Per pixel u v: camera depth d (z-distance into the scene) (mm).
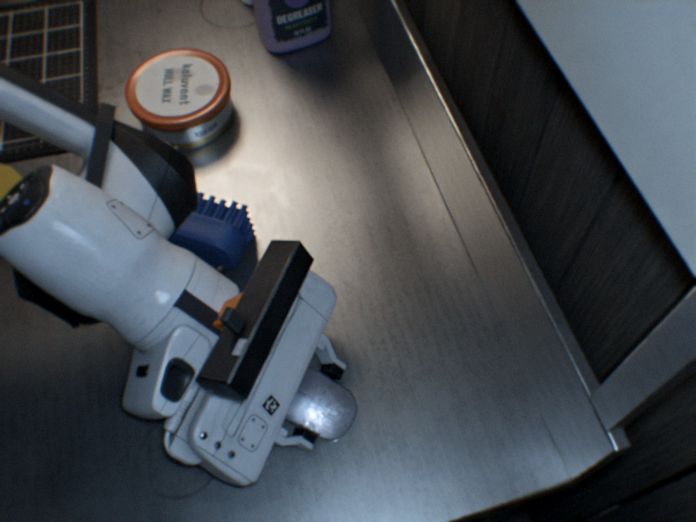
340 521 564
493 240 606
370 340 649
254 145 780
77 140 542
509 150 948
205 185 751
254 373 442
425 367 633
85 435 607
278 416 547
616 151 378
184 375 481
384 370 633
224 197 742
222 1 913
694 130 308
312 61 849
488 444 594
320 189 744
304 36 841
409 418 608
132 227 464
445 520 563
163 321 474
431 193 738
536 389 601
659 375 384
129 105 746
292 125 794
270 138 784
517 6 803
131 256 456
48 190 435
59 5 911
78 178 460
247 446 523
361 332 653
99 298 454
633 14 329
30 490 583
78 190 446
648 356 391
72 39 875
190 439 500
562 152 794
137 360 509
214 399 511
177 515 570
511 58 859
